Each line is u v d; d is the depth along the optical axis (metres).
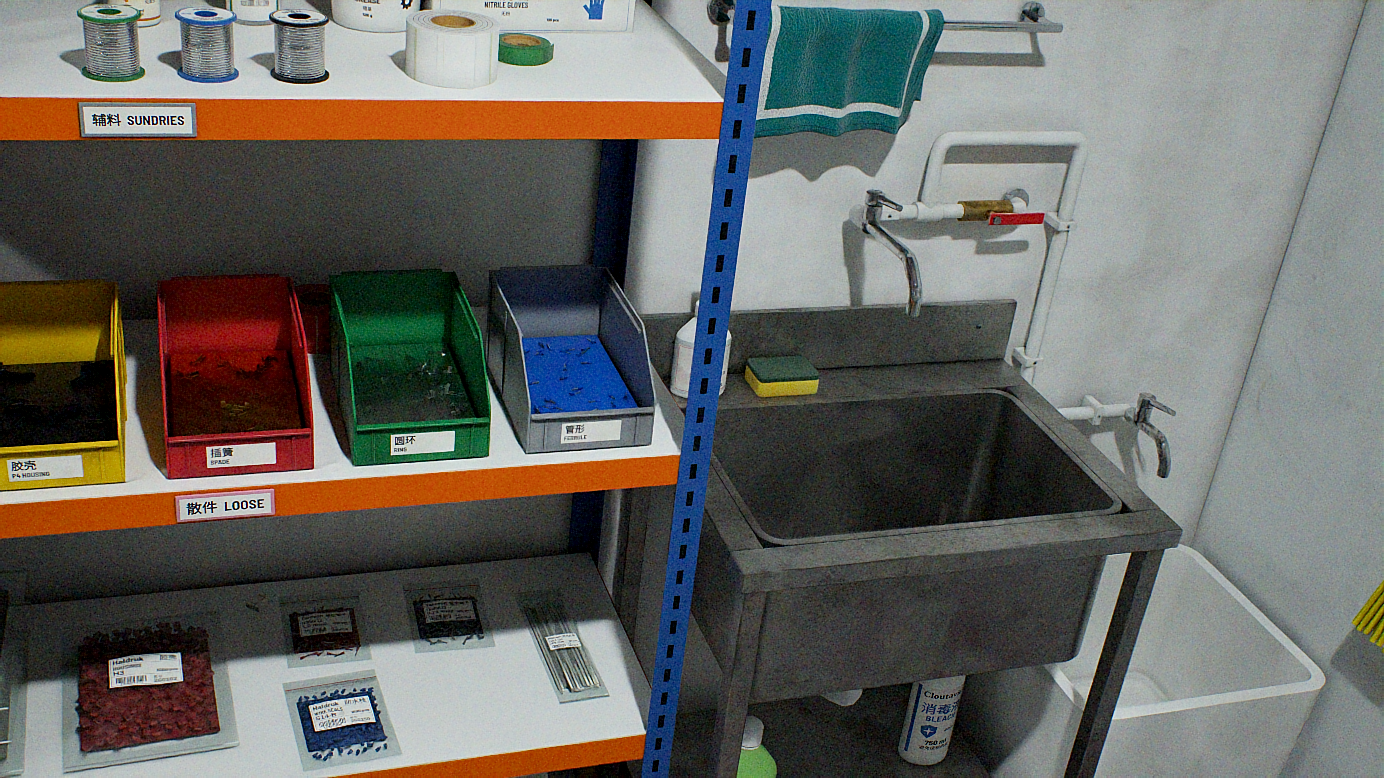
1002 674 2.452
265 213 1.883
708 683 2.516
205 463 1.571
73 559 2.034
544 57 1.570
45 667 1.920
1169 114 2.242
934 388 2.235
